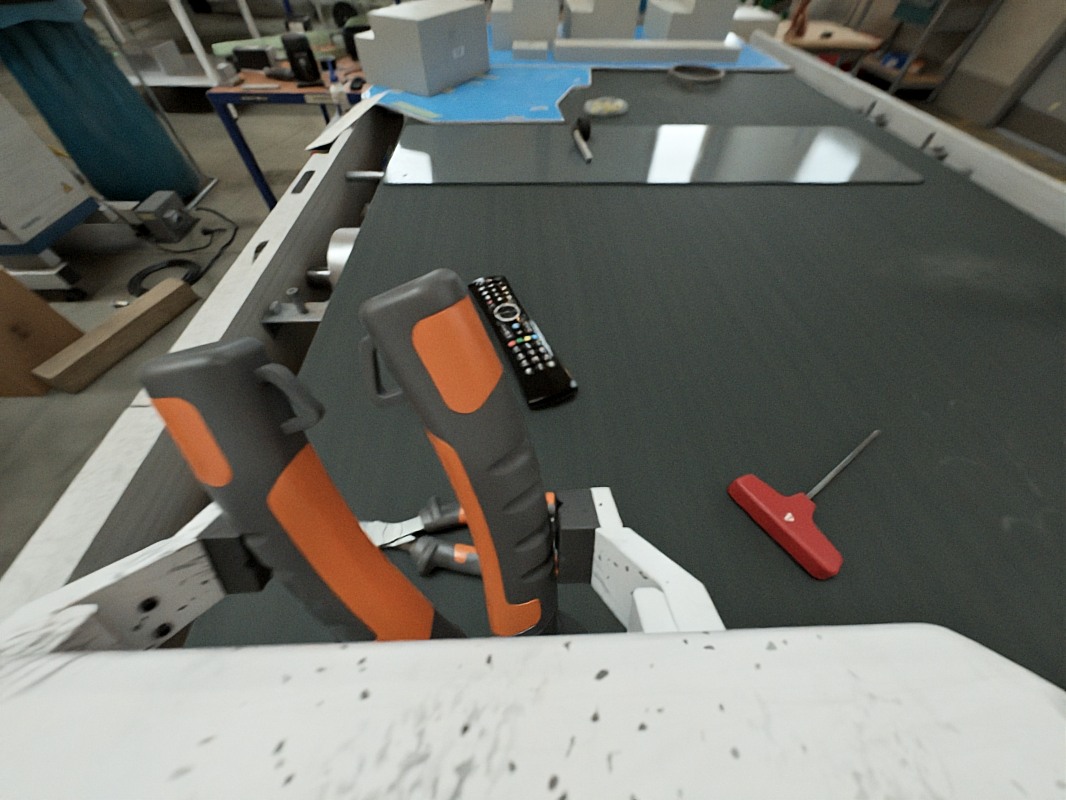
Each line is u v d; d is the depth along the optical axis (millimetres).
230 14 3609
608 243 609
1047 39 3033
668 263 578
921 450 386
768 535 330
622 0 1255
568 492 99
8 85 3650
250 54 1286
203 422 69
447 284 67
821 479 364
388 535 312
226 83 1209
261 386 75
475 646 54
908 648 53
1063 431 403
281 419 79
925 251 613
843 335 488
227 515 78
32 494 1208
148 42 3118
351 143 871
